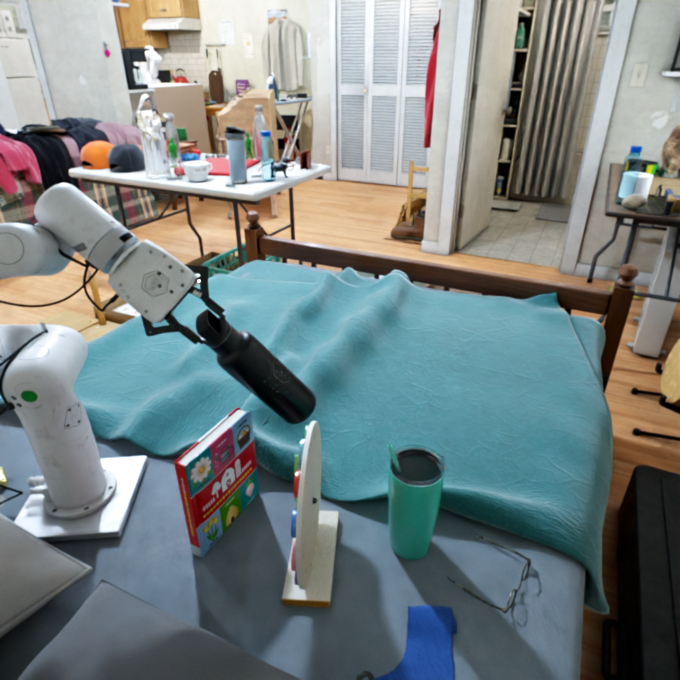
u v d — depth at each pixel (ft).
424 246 12.311
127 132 13.527
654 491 4.681
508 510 2.936
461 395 4.150
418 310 5.552
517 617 2.528
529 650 2.385
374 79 17.480
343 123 18.576
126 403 4.025
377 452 3.537
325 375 4.153
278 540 2.922
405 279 5.963
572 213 10.593
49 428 2.721
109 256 2.450
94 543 2.904
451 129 10.867
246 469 3.018
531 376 4.420
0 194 10.937
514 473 3.363
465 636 2.440
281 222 14.570
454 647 2.388
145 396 4.103
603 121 9.616
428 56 17.420
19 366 2.575
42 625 2.480
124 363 4.579
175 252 12.273
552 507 3.004
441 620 2.465
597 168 9.994
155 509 3.117
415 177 18.271
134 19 22.097
